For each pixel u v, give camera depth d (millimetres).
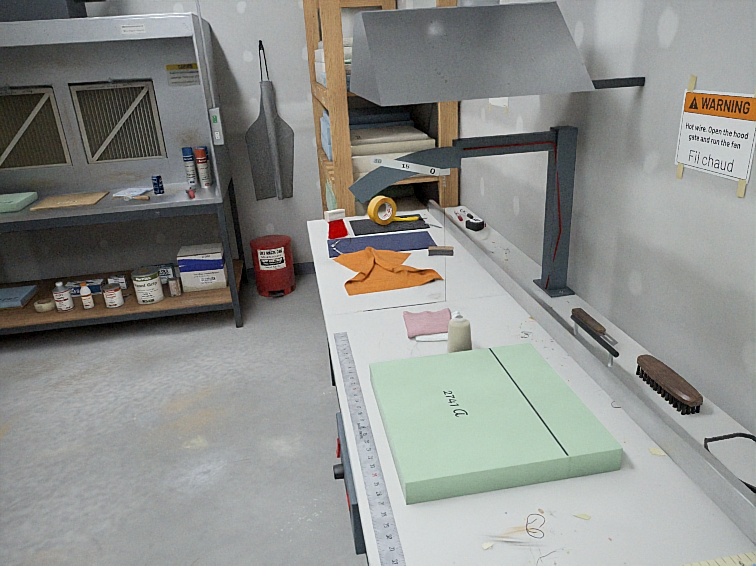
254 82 4022
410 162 1605
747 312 1133
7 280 4250
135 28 3037
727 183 1147
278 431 2694
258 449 2579
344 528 2122
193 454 2572
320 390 3002
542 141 1641
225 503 2277
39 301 3720
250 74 3999
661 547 892
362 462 1114
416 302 1804
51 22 2968
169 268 3979
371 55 1332
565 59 1367
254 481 2385
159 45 3600
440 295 1844
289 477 2396
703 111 1187
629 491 1006
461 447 1064
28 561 2063
